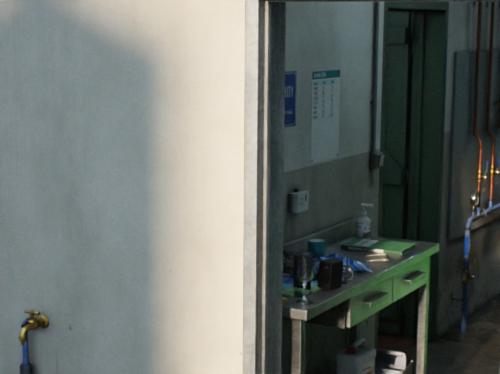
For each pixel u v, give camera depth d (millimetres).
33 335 4256
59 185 4083
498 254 7757
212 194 3751
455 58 6528
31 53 4058
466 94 6743
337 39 5058
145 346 3990
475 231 7223
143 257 3937
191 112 3746
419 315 5229
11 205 4216
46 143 4085
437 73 6410
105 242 4013
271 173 3746
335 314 4400
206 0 3653
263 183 3699
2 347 4348
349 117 5257
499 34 7302
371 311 4573
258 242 3707
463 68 6647
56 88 4023
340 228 5232
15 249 4238
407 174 6594
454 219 6755
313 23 4823
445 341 6661
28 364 4254
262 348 3796
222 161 3712
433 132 6474
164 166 3834
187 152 3778
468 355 6384
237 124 3662
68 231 4093
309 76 4835
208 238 3786
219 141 3707
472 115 6886
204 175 3757
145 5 3777
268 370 3859
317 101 4926
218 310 3808
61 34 3976
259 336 3775
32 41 4048
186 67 3730
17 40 4083
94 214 4020
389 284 4729
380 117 5601
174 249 3864
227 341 3808
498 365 6201
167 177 3834
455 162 6673
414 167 6566
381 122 5618
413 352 6433
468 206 6981
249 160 3659
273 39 3672
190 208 3805
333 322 4410
